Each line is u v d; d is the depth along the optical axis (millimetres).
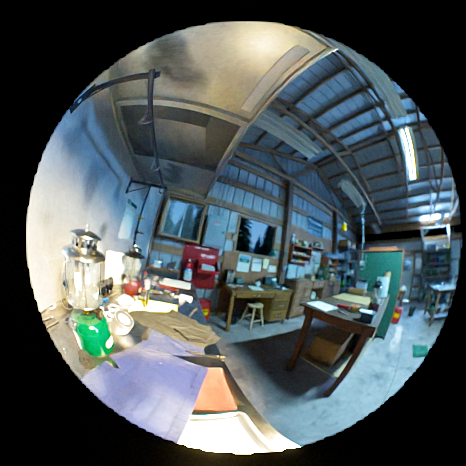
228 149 609
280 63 132
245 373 899
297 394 535
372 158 2393
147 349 234
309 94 1159
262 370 960
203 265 2148
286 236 2979
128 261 559
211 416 76
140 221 1237
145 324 374
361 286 1598
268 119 1174
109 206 554
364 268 1850
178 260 2146
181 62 112
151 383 112
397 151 1425
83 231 153
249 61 144
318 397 416
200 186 1145
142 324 365
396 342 601
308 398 443
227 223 2439
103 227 527
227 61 144
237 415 90
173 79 186
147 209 1389
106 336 150
